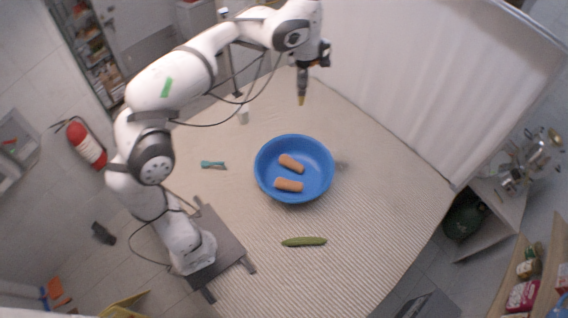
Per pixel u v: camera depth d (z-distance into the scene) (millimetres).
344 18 1095
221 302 878
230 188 1157
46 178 1123
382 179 1186
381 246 1007
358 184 1172
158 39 3097
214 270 917
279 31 464
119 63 2894
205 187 1157
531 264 703
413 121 1180
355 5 979
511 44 514
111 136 1468
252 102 1461
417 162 1243
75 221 1548
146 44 2996
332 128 1355
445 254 1781
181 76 378
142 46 2966
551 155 734
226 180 1179
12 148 737
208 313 1564
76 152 1270
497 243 1372
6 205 873
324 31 1262
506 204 1080
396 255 982
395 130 1327
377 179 1186
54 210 1298
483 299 1038
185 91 395
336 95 1503
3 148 733
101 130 1365
